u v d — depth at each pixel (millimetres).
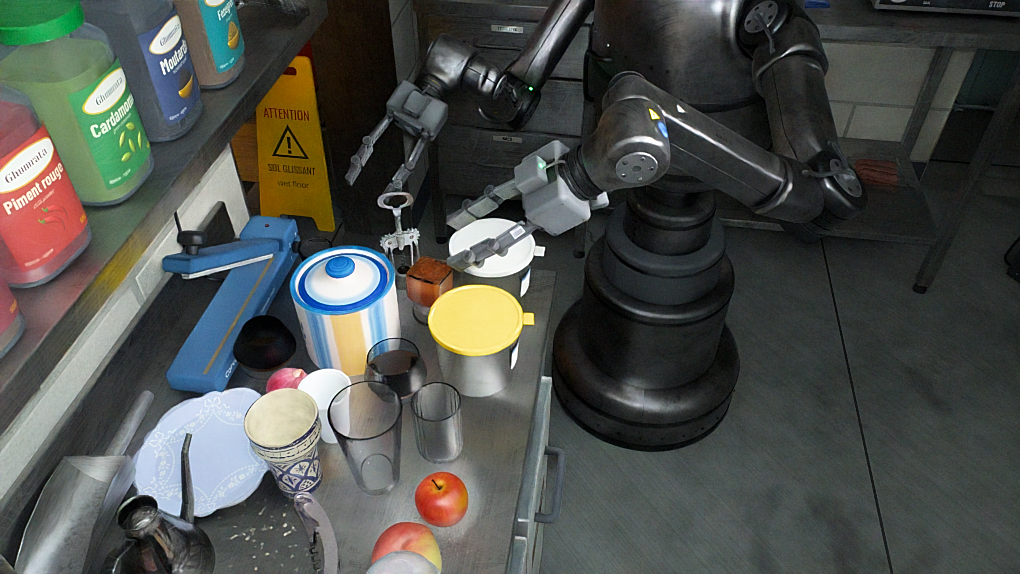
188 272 1031
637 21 1421
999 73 2886
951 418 2228
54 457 997
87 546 916
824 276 2670
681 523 1988
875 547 1939
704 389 2056
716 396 2064
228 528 990
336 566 934
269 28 999
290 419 1008
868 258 2738
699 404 2040
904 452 2144
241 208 1480
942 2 2046
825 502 2031
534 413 1139
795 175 1016
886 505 2024
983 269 2694
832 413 2242
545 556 1923
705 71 1413
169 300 1222
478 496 1022
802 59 1227
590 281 1978
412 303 1288
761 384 2322
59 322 617
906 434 2188
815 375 2347
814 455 2137
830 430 2198
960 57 2676
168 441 1085
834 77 2793
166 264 1031
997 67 2873
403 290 1311
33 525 954
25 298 634
